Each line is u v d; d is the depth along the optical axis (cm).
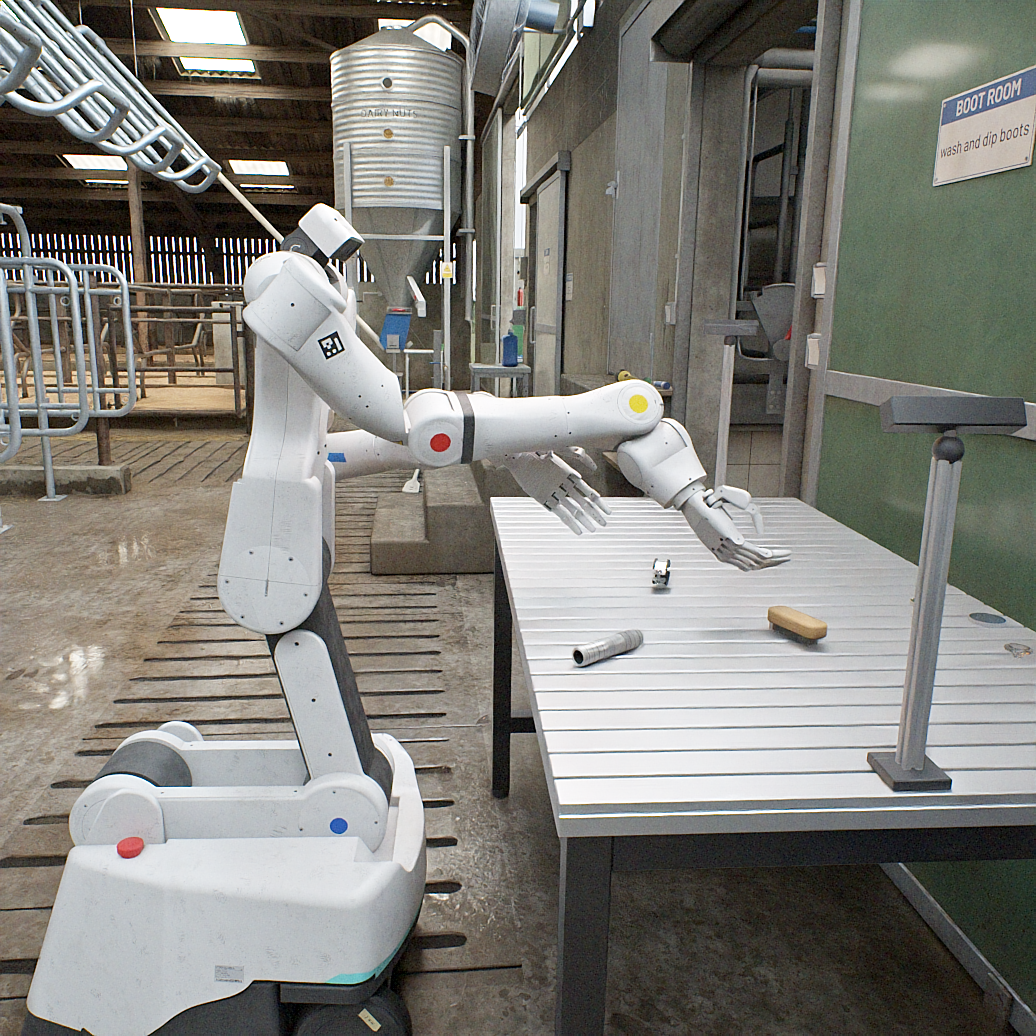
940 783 89.6
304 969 137.4
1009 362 161.3
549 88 720.9
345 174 1102.2
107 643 336.4
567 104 639.6
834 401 228.2
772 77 376.1
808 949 181.6
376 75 1068.9
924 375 188.1
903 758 91.4
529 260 860.0
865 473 213.0
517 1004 166.2
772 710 107.2
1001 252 163.2
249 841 148.7
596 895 89.9
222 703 288.0
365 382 122.6
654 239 416.1
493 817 226.5
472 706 288.6
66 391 563.4
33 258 464.5
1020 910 159.7
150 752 159.3
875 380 206.4
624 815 87.0
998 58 163.5
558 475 148.0
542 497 149.8
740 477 411.7
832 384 227.5
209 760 165.5
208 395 991.3
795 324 251.9
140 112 434.8
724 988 170.9
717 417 372.3
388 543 421.0
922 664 88.8
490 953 179.1
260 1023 139.2
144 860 143.3
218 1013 139.2
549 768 94.4
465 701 292.2
